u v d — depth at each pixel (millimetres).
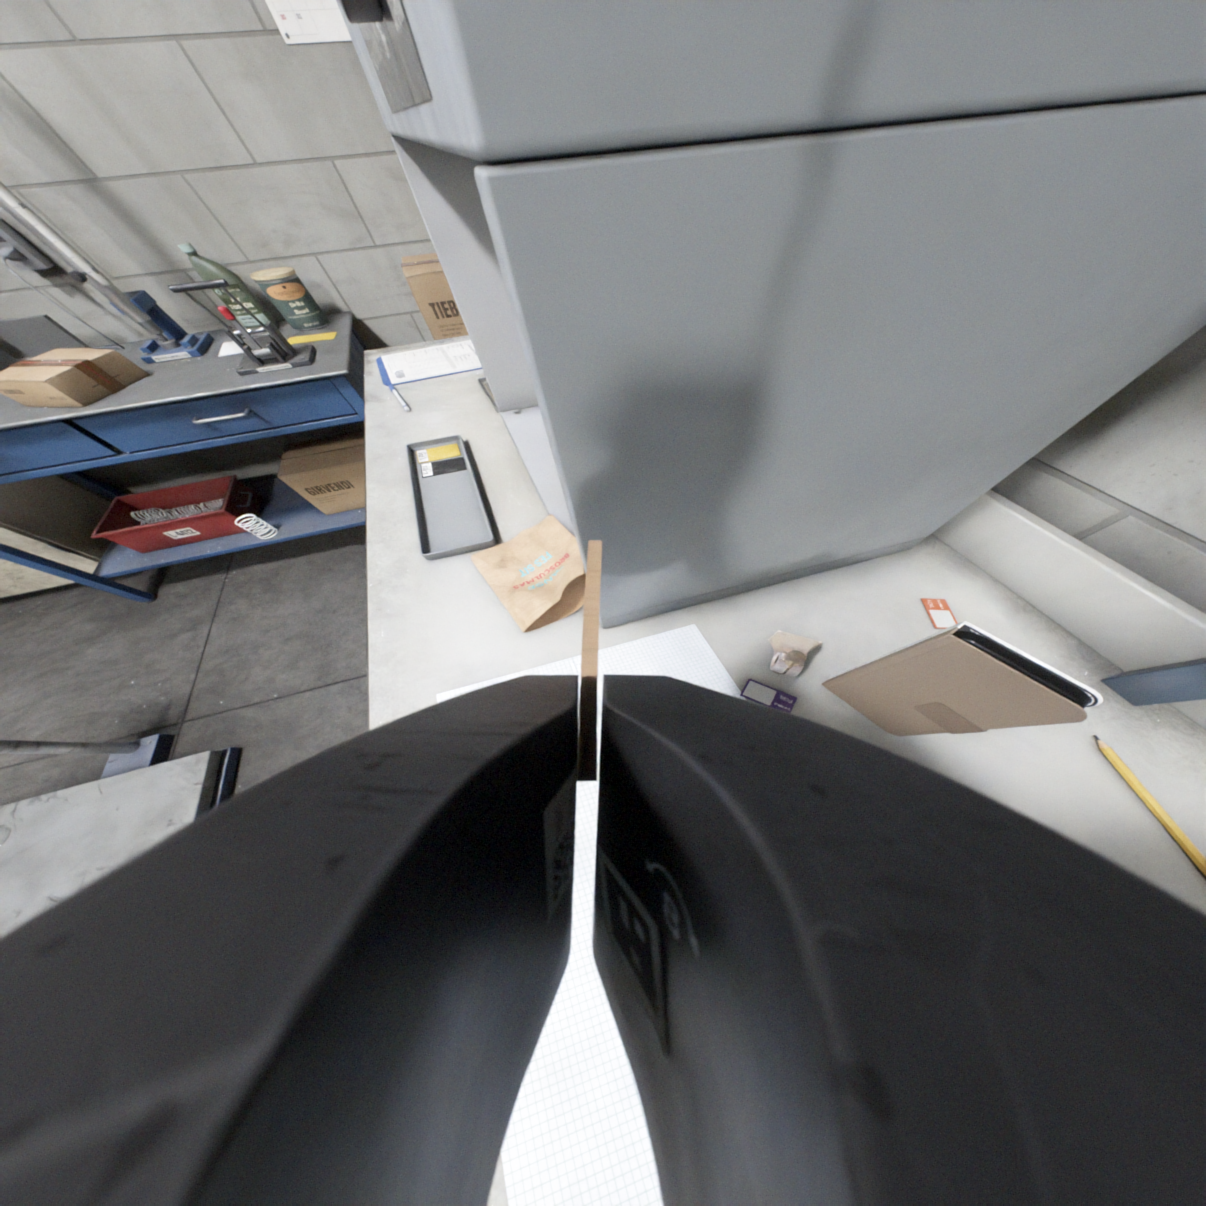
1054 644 373
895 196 118
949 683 238
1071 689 192
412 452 642
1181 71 109
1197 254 171
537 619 422
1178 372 281
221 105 916
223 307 893
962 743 322
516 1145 208
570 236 105
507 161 91
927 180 116
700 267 121
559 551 449
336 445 1492
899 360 179
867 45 88
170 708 1294
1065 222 140
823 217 117
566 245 106
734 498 248
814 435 212
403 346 958
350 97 955
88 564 1549
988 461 301
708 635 399
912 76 95
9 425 910
